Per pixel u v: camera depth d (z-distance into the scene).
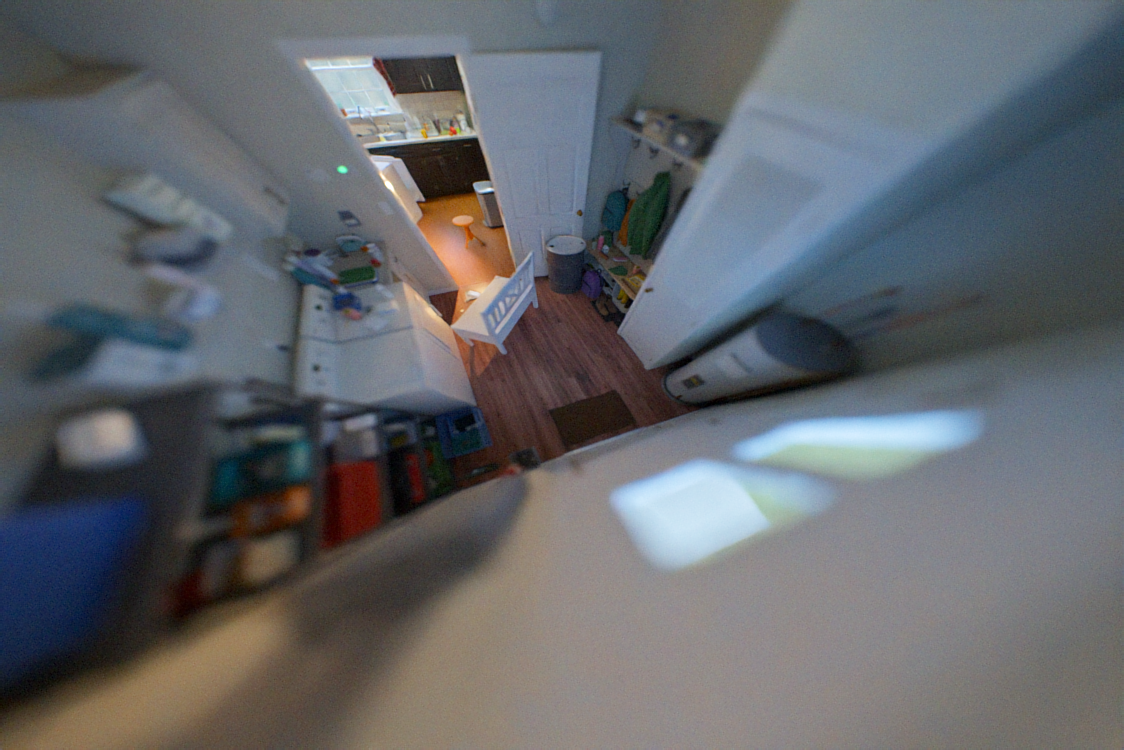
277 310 1.453
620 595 0.249
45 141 0.869
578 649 0.192
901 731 0.104
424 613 0.334
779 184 0.869
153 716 0.300
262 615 0.535
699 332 1.630
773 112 0.785
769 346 1.201
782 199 0.875
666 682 0.158
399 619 0.276
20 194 0.764
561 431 2.121
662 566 0.272
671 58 1.460
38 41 0.979
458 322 2.209
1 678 0.370
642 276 2.576
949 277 0.925
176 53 1.090
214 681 0.335
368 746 0.179
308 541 0.774
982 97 0.501
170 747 0.202
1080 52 0.444
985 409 0.399
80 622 0.435
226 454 0.884
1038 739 0.097
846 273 1.181
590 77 1.493
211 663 0.391
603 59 1.526
